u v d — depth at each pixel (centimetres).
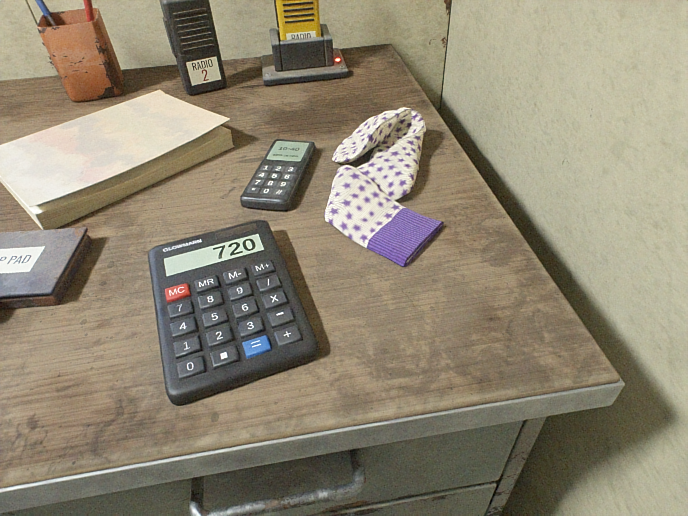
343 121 57.3
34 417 29.8
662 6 35.7
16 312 36.4
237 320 33.0
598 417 51.1
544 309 34.4
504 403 29.5
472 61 70.6
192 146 50.8
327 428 28.6
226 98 63.6
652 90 37.6
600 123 44.1
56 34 58.5
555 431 61.0
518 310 34.4
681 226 36.6
